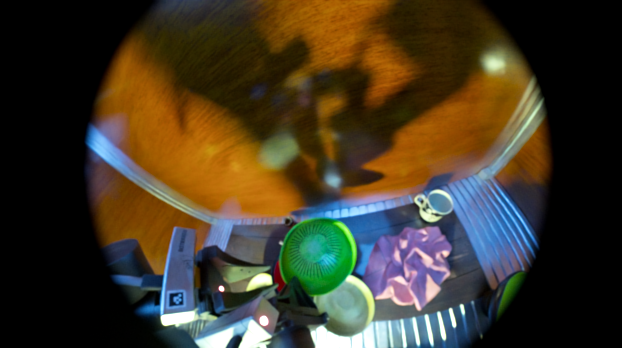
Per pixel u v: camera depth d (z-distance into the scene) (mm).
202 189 403
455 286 185
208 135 220
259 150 259
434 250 266
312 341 78
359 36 113
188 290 53
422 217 353
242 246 523
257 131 222
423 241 291
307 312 113
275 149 258
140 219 325
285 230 516
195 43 99
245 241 539
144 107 144
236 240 559
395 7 82
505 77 96
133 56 73
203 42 101
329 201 444
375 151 262
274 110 192
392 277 251
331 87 166
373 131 224
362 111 194
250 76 148
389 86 159
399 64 134
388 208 428
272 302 95
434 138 227
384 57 130
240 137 230
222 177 337
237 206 509
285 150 260
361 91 169
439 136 222
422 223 341
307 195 409
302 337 77
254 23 98
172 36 81
